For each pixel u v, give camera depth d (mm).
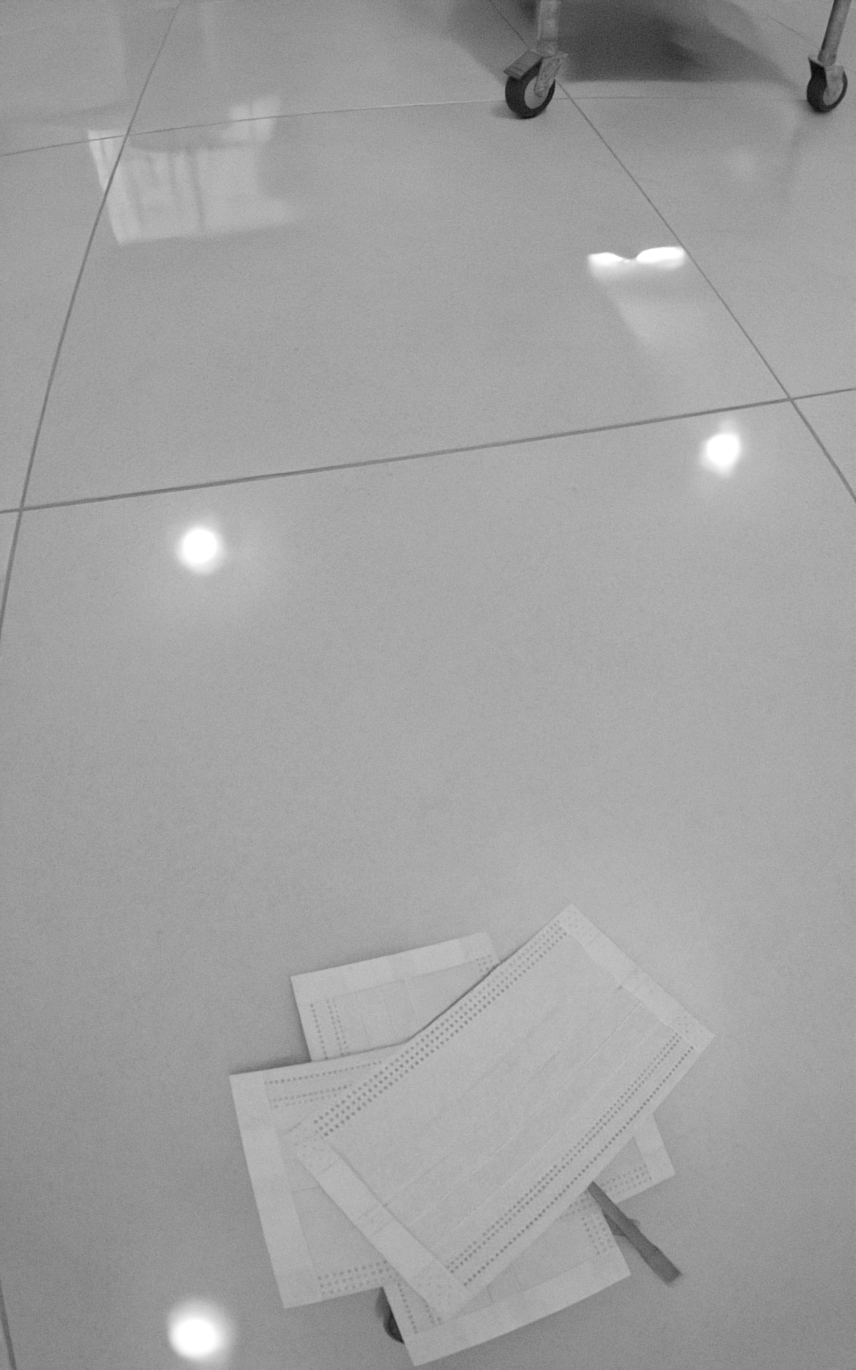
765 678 425
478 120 931
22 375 562
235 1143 235
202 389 565
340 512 494
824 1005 292
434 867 340
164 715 383
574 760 386
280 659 416
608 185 828
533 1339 179
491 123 926
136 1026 267
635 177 848
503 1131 227
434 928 319
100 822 336
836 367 633
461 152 863
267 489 503
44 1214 191
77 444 516
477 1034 265
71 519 470
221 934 305
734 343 645
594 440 555
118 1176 214
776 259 748
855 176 910
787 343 651
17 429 521
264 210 752
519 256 715
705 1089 266
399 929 317
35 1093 233
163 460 513
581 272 703
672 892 336
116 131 882
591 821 362
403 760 380
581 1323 185
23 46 1140
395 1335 165
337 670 414
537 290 679
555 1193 208
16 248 690
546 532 494
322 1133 213
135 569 448
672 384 602
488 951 307
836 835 356
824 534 504
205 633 423
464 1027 266
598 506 512
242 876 327
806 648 440
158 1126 235
